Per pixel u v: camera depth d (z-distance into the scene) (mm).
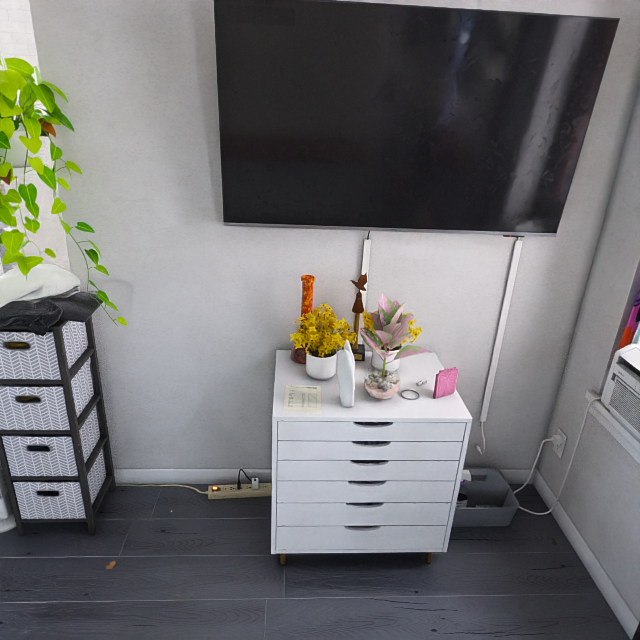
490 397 2239
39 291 1729
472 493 2252
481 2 1649
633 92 1782
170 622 1727
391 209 1831
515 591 1901
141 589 1837
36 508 1982
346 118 1670
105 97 1701
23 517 1998
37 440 1860
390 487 1780
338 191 1789
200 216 1873
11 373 1748
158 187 1825
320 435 1677
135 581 1866
